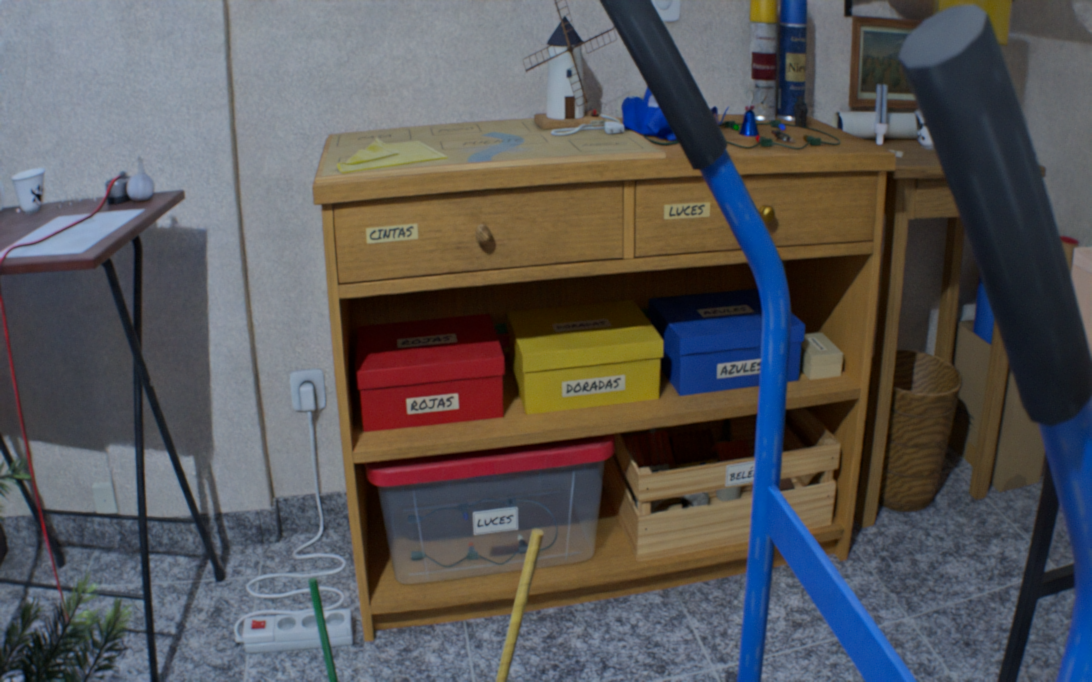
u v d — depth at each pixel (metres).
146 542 1.510
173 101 1.674
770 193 1.606
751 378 1.786
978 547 1.901
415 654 1.671
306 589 1.831
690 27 1.910
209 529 1.946
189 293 1.796
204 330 1.826
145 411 1.845
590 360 1.693
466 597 1.716
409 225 1.483
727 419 2.062
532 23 1.837
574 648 1.689
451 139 1.666
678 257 1.604
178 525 1.926
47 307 1.768
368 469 1.631
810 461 1.824
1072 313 0.260
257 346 1.908
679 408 1.716
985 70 0.227
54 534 1.907
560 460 1.682
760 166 1.570
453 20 1.801
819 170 1.598
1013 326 0.267
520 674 1.625
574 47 1.691
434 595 1.708
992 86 0.229
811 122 1.899
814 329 1.977
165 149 1.698
